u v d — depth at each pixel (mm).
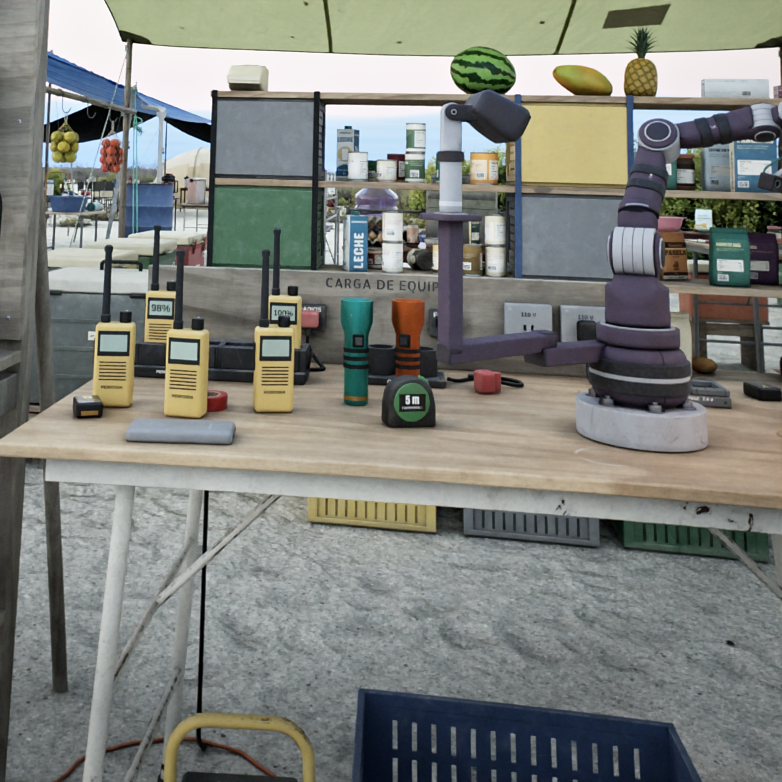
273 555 2958
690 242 5890
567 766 1674
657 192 1489
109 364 1518
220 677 2251
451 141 1295
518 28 6228
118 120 27277
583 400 1432
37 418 1440
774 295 3453
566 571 2915
